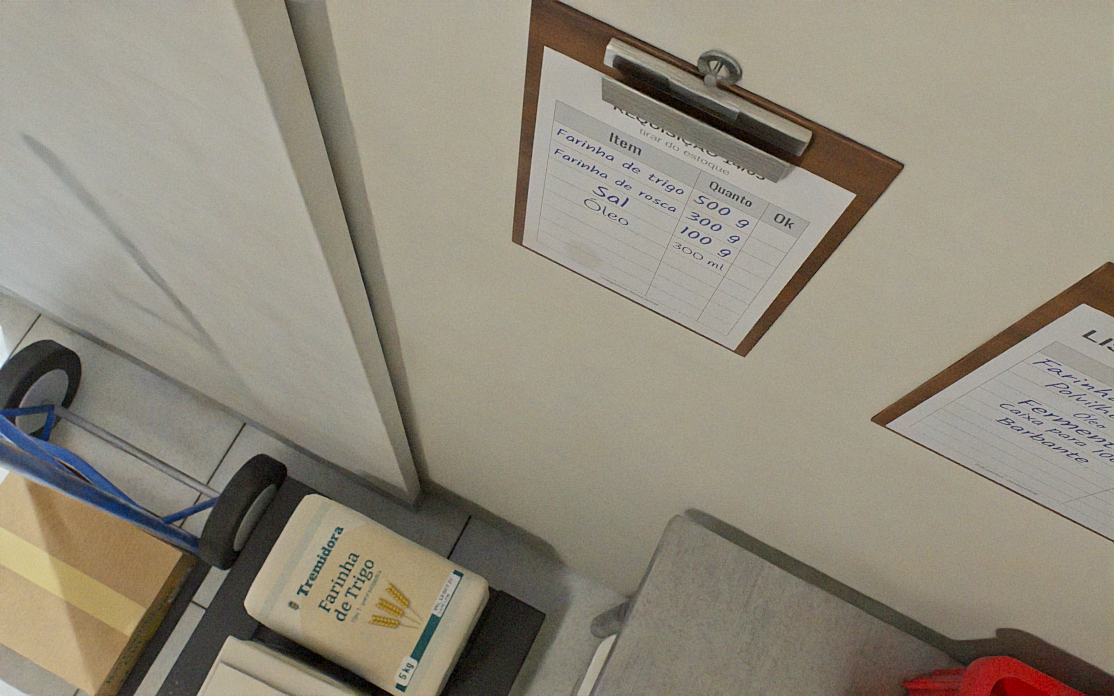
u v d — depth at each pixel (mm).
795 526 899
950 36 328
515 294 727
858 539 844
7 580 1629
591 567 1676
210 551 1618
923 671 946
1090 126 333
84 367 1862
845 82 370
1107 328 418
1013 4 305
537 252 634
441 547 1799
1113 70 309
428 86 522
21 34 610
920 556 805
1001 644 913
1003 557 718
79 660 1597
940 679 887
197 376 1595
